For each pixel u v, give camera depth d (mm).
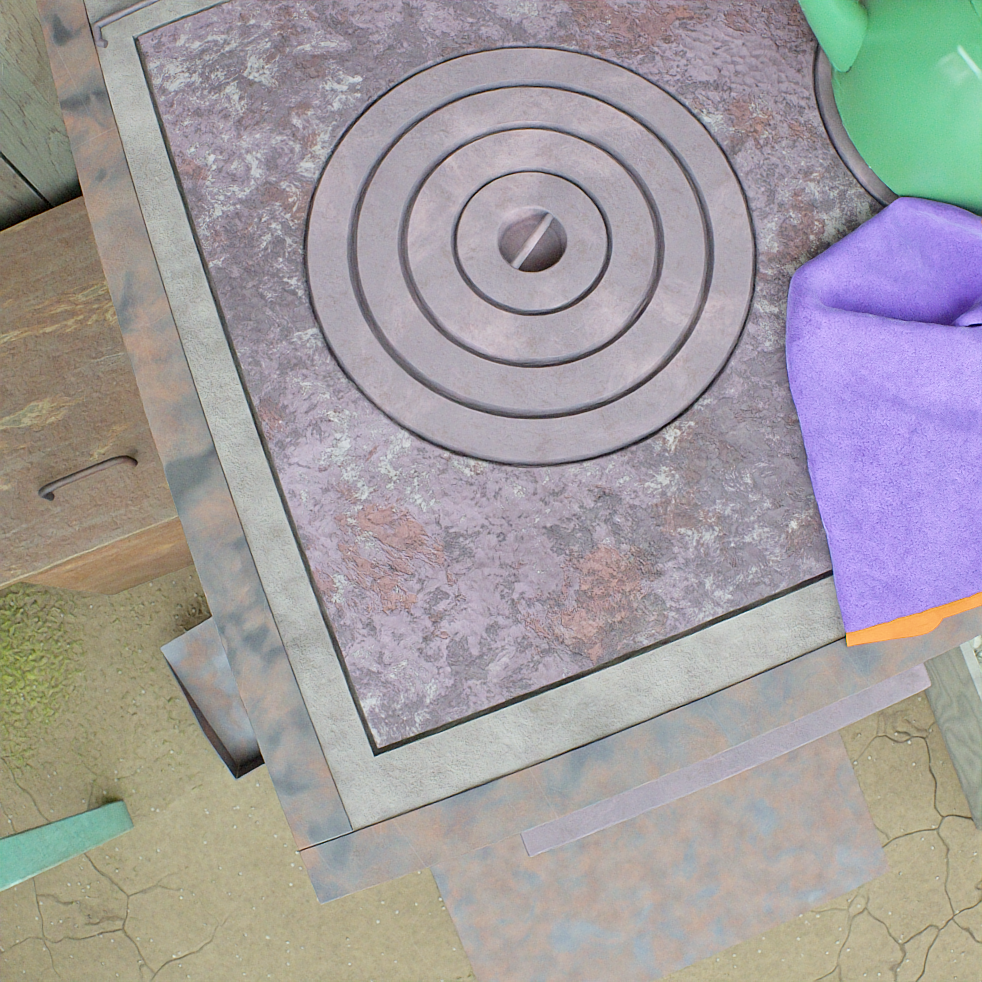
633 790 665
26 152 970
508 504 615
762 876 1272
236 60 657
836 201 645
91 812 1167
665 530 613
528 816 588
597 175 646
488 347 629
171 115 651
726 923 1263
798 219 643
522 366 628
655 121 652
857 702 674
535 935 1260
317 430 621
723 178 646
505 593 608
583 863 1274
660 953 1257
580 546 612
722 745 594
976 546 611
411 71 656
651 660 603
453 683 600
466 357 628
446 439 621
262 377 625
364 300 635
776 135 651
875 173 642
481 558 611
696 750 594
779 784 1289
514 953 1257
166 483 981
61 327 1003
